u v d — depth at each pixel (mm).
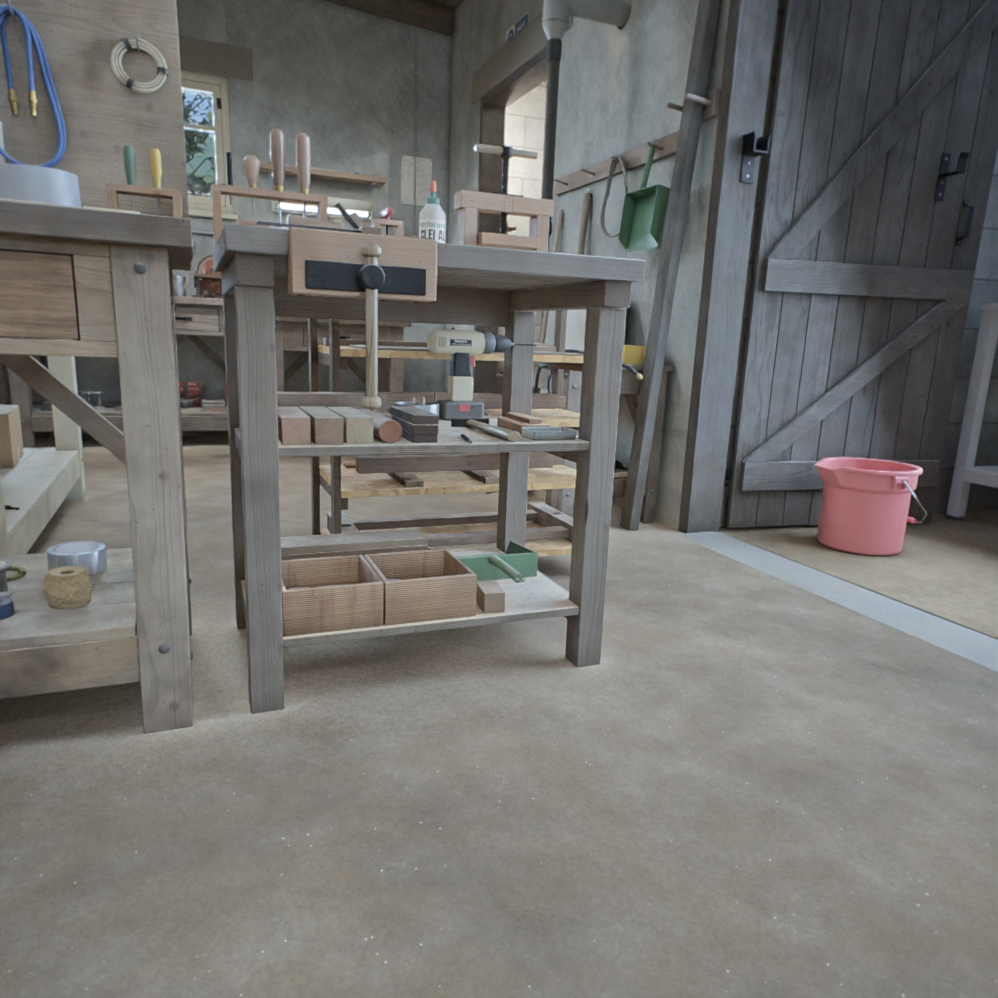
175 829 1093
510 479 1992
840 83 2658
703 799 1209
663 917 961
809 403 2908
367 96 4917
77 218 1108
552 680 1603
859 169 2725
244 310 1265
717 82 2605
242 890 980
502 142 4669
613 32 3200
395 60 4934
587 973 873
